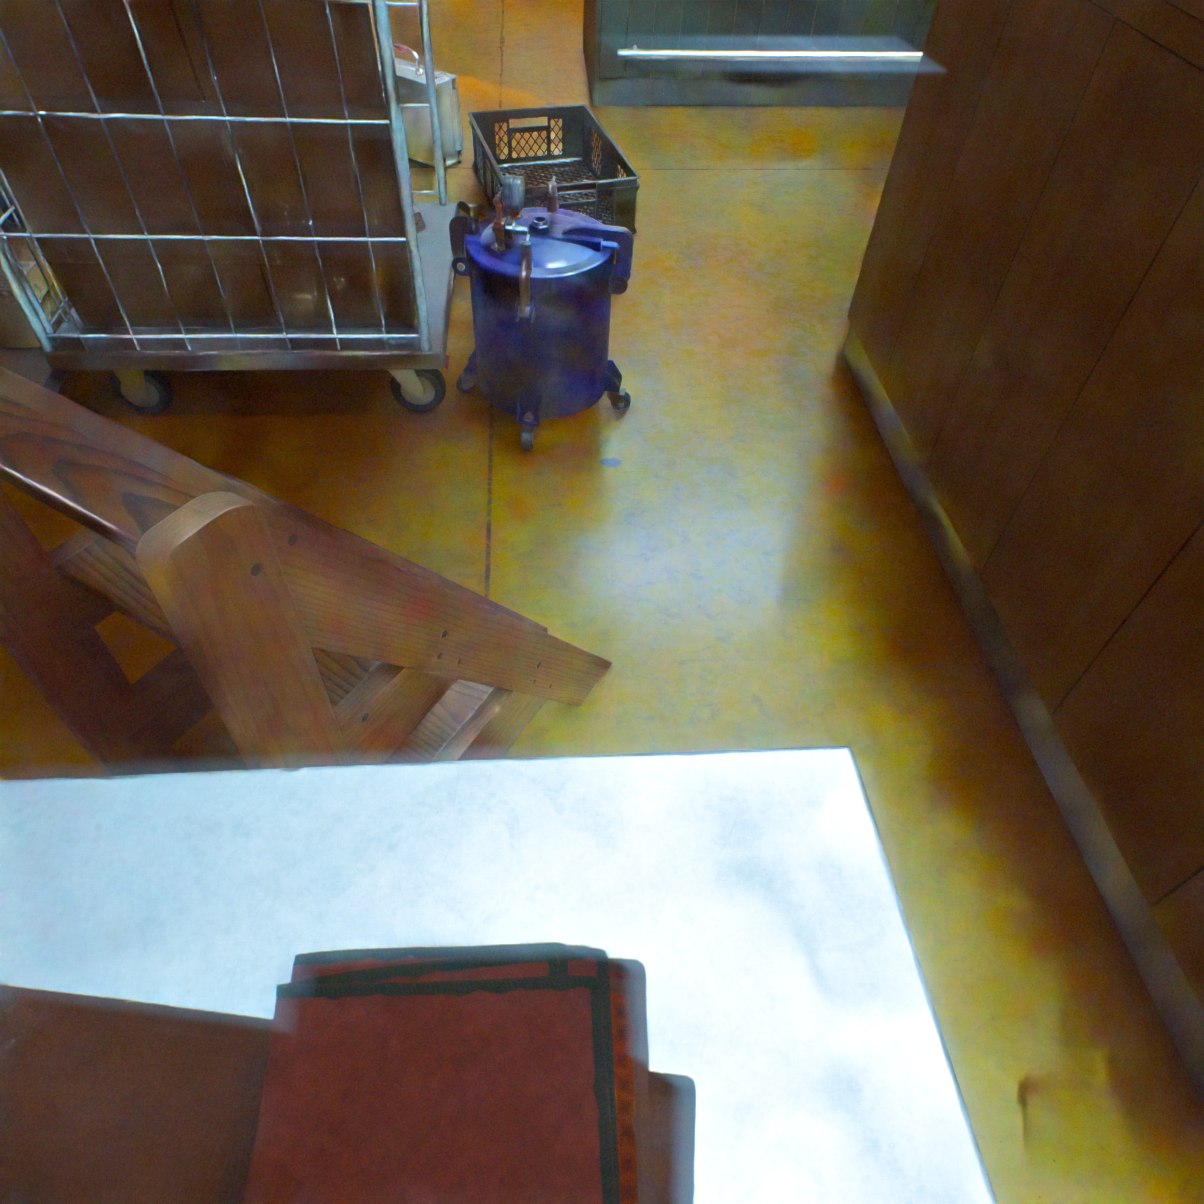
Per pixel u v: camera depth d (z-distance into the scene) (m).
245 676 0.636
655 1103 0.279
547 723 1.398
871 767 1.361
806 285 2.412
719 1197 0.264
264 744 0.692
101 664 1.027
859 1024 0.298
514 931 0.316
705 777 0.361
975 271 1.499
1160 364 1.069
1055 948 1.179
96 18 1.325
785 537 1.715
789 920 0.321
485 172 2.680
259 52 1.372
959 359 1.560
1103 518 1.179
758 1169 0.269
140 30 1.340
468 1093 0.265
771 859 0.338
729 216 2.695
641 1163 0.261
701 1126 0.276
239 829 0.340
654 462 1.863
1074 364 1.234
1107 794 1.189
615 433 1.929
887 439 1.916
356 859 0.332
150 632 1.502
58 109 1.429
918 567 1.668
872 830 0.347
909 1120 0.279
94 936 0.311
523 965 0.293
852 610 1.587
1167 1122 1.045
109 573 0.917
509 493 1.780
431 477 1.806
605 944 0.313
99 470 0.649
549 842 0.339
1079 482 1.228
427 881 0.327
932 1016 0.301
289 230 1.623
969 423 1.529
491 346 1.774
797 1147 0.273
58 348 1.724
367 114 1.458
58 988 0.299
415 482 1.794
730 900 0.326
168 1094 0.277
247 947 0.309
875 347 1.936
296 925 0.315
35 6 1.309
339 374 2.050
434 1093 0.265
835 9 3.111
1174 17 1.041
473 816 0.346
